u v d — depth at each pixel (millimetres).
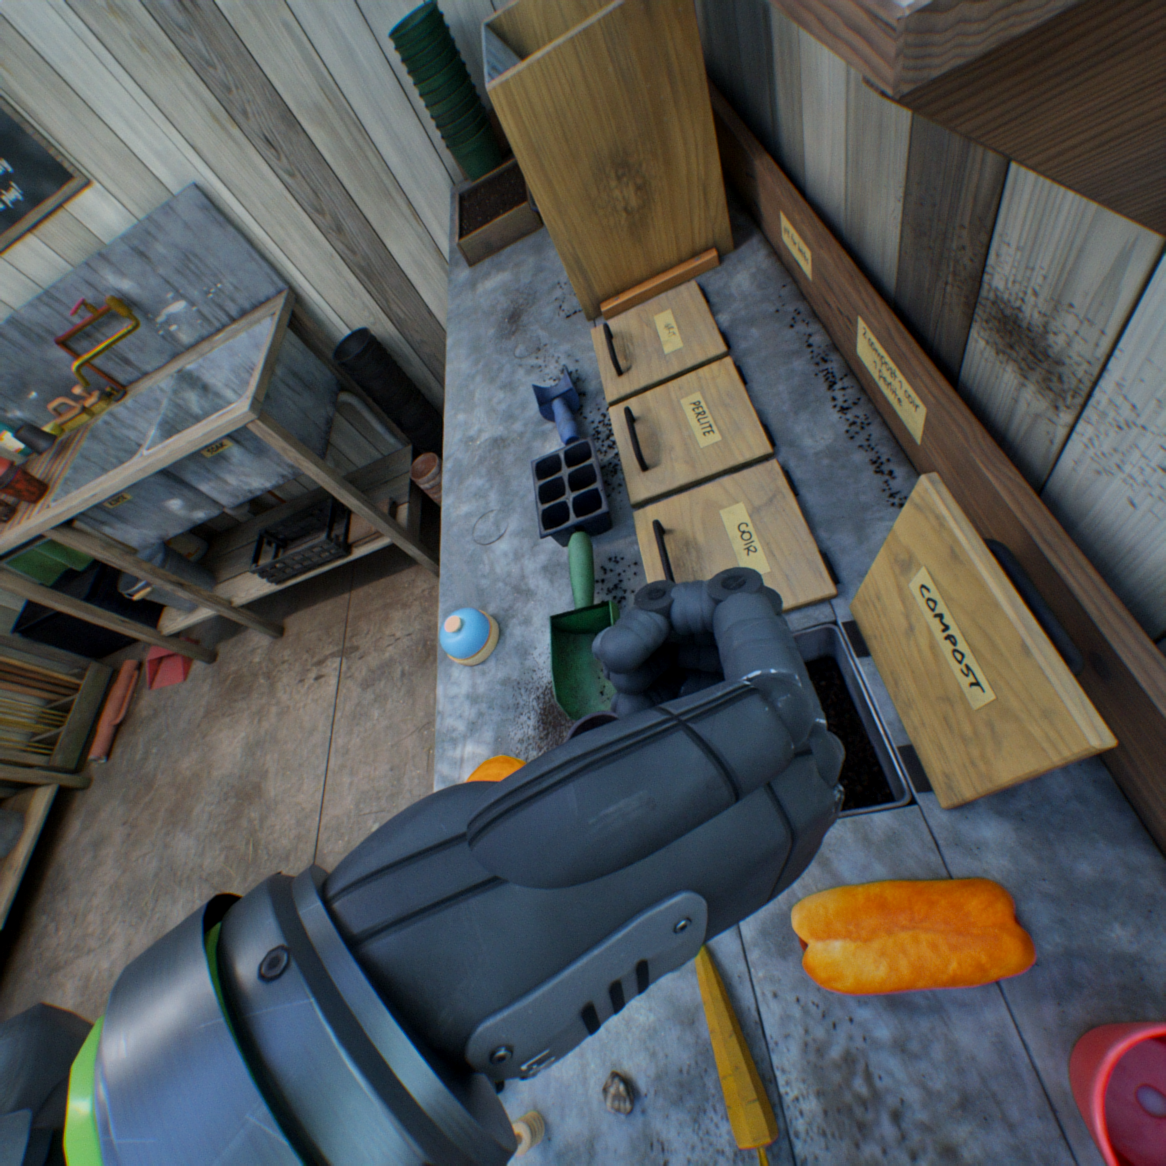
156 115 1304
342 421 2104
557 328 947
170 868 1895
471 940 72
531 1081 443
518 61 830
